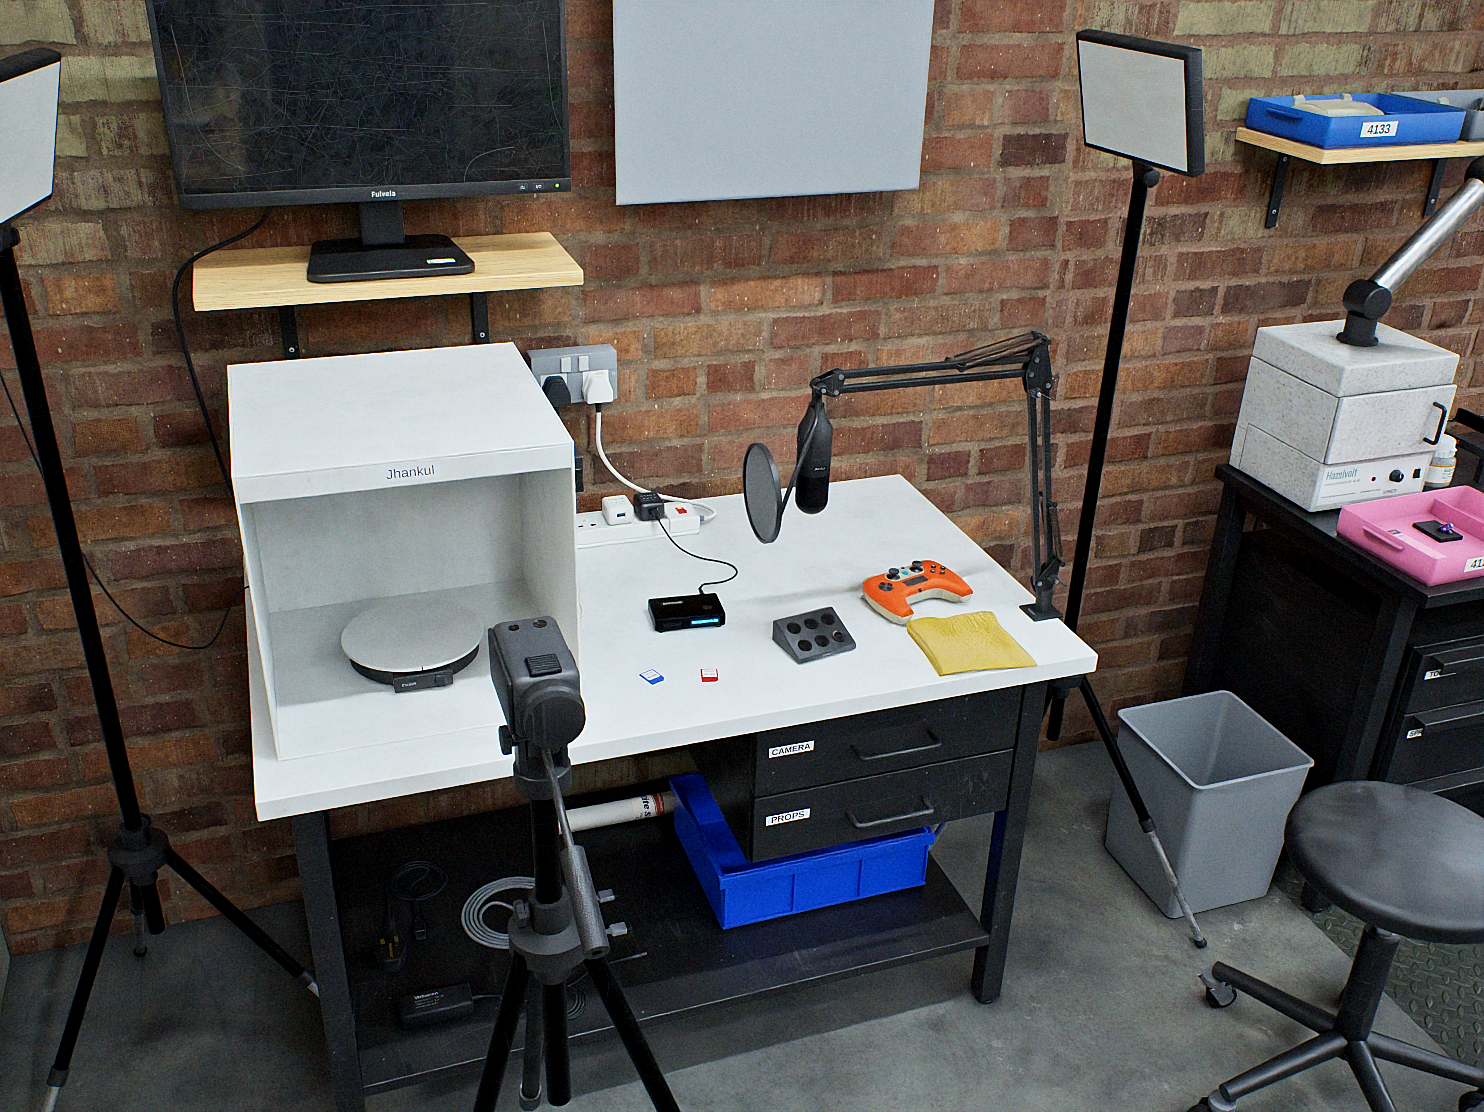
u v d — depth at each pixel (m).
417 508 2.072
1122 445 2.787
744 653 2.006
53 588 2.192
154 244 2.013
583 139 2.152
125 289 2.028
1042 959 2.521
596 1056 2.291
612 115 2.150
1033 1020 2.387
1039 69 2.357
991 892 2.305
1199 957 2.536
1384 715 2.444
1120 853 2.753
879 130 2.180
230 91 1.801
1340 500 2.528
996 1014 2.398
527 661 1.169
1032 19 2.312
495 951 2.268
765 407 2.473
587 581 2.192
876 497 2.511
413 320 2.190
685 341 2.363
